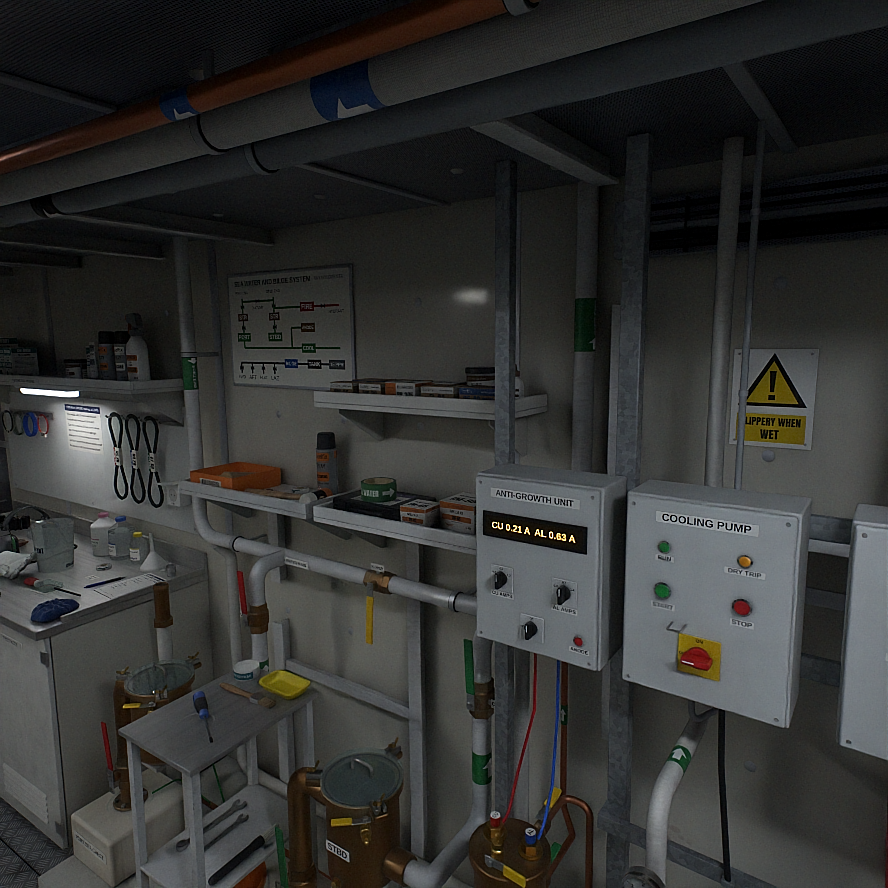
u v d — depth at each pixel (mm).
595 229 1461
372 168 1365
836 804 1384
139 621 2358
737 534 1010
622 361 1209
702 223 1359
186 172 993
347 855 1459
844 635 957
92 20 735
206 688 1855
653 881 1046
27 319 3134
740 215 1318
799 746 1409
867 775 1343
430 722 2004
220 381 2367
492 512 1256
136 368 2381
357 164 1333
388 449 1957
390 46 564
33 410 3193
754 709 1031
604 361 1539
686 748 1206
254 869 1884
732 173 1162
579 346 1502
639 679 1133
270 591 2366
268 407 2242
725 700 1054
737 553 1013
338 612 2176
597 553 1149
